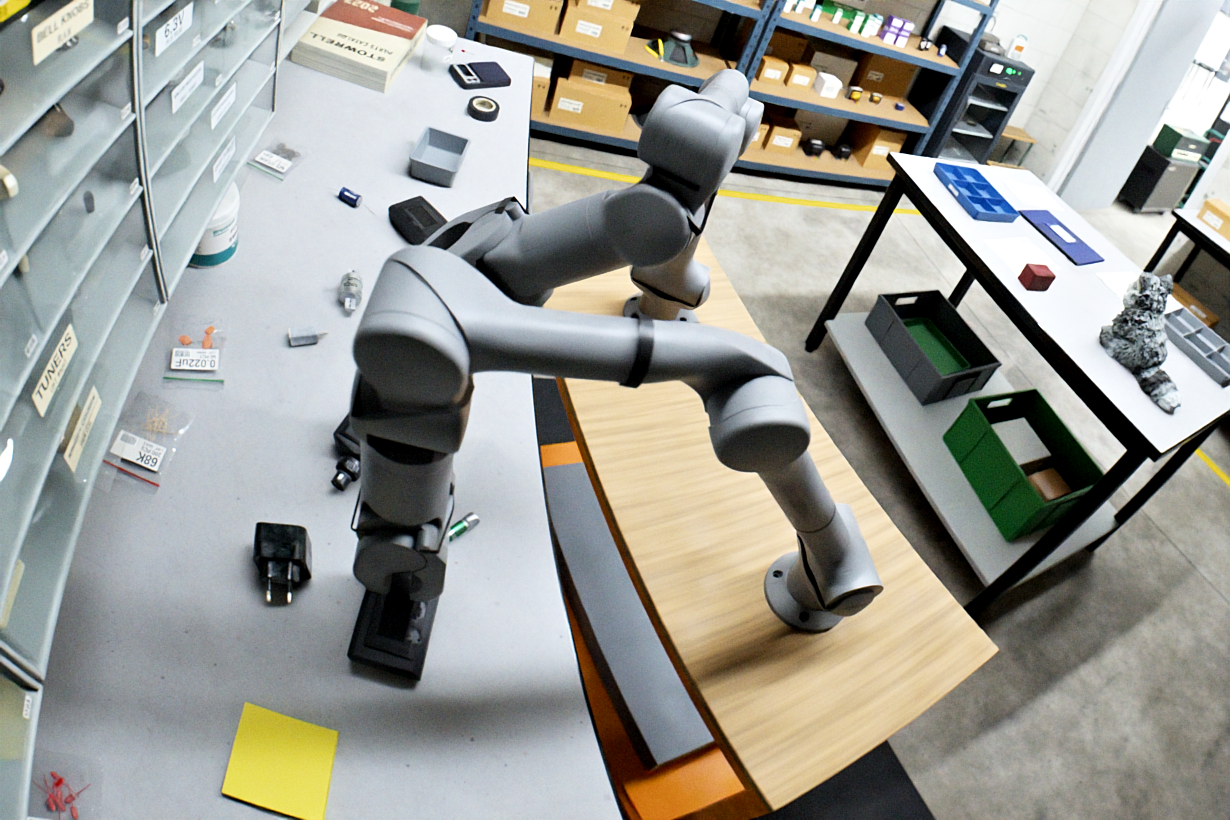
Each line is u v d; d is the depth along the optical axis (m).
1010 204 1.787
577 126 2.381
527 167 0.941
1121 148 4.548
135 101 0.208
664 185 0.433
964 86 3.431
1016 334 2.615
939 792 0.646
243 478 0.259
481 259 0.386
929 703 0.410
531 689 0.261
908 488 1.536
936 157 3.489
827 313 1.929
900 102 3.563
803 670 0.412
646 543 0.490
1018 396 1.680
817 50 3.185
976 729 0.818
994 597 1.092
